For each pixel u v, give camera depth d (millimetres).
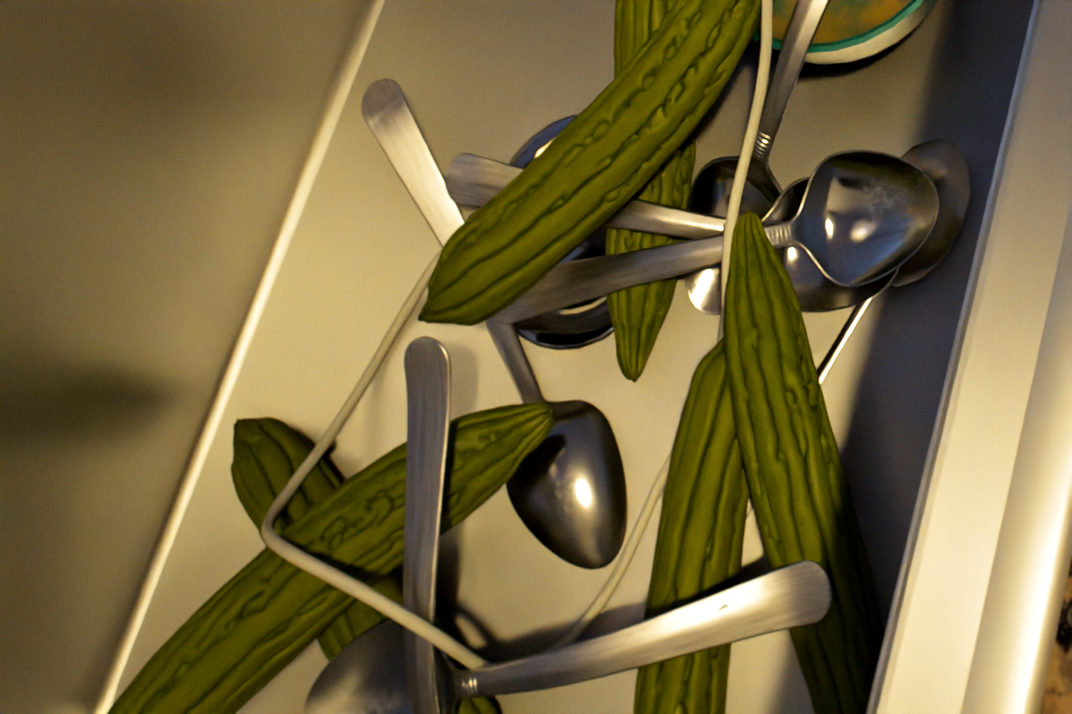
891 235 500
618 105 477
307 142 572
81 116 462
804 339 471
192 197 516
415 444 445
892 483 494
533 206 475
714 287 527
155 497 523
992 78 540
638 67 476
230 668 437
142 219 494
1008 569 286
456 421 473
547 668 431
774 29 538
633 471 510
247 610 441
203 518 530
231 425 541
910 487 492
